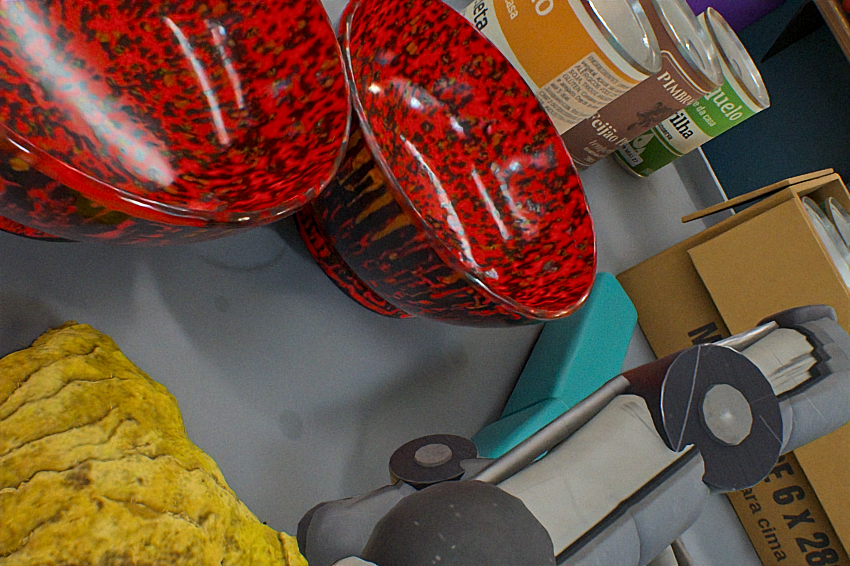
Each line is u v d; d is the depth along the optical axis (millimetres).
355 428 257
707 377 78
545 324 366
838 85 2312
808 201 456
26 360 168
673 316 444
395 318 296
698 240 430
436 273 235
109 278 215
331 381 259
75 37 224
